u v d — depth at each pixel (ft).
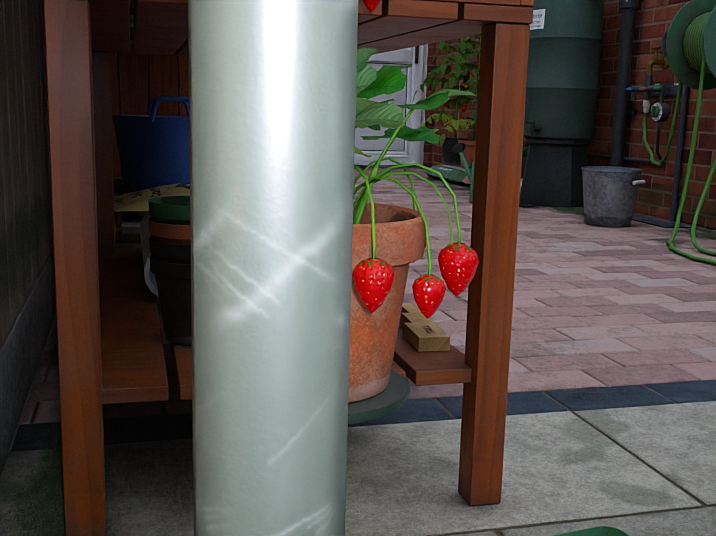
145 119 7.701
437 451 4.171
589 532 2.953
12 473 3.802
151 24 3.713
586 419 4.680
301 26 0.391
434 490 3.744
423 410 4.736
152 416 4.542
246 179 0.401
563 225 12.793
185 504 3.550
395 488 3.752
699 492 3.798
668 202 13.772
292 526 0.436
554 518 3.519
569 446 4.279
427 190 17.750
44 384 5.006
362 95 1.924
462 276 1.894
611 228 12.562
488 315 3.448
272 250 0.406
